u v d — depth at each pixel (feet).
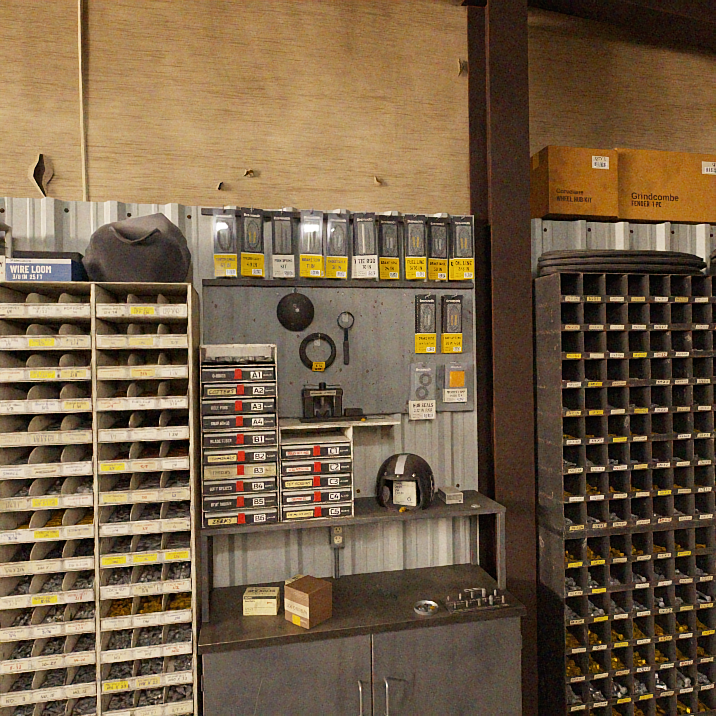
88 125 7.459
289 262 7.296
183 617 6.056
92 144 7.470
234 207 7.281
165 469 6.025
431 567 7.776
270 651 5.959
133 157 7.567
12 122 7.252
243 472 6.385
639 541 7.584
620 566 7.484
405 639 6.269
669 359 7.434
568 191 8.109
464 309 7.873
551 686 7.400
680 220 8.638
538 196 8.324
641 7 8.032
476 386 8.061
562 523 7.085
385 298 7.635
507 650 6.525
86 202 6.996
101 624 5.885
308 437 6.960
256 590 6.554
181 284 6.061
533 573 7.605
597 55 9.020
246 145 7.860
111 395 6.504
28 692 5.728
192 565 6.078
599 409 7.163
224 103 7.798
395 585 7.182
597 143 9.004
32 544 6.364
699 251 8.824
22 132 7.280
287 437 6.989
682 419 7.649
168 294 6.957
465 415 8.034
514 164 7.568
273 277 7.471
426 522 7.908
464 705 6.412
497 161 7.517
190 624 6.649
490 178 7.511
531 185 8.513
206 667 5.823
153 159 7.617
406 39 8.364
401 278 7.824
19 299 6.361
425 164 8.421
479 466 8.189
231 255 7.140
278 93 7.940
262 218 7.149
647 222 8.714
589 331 7.339
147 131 7.598
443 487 7.532
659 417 7.629
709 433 7.507
